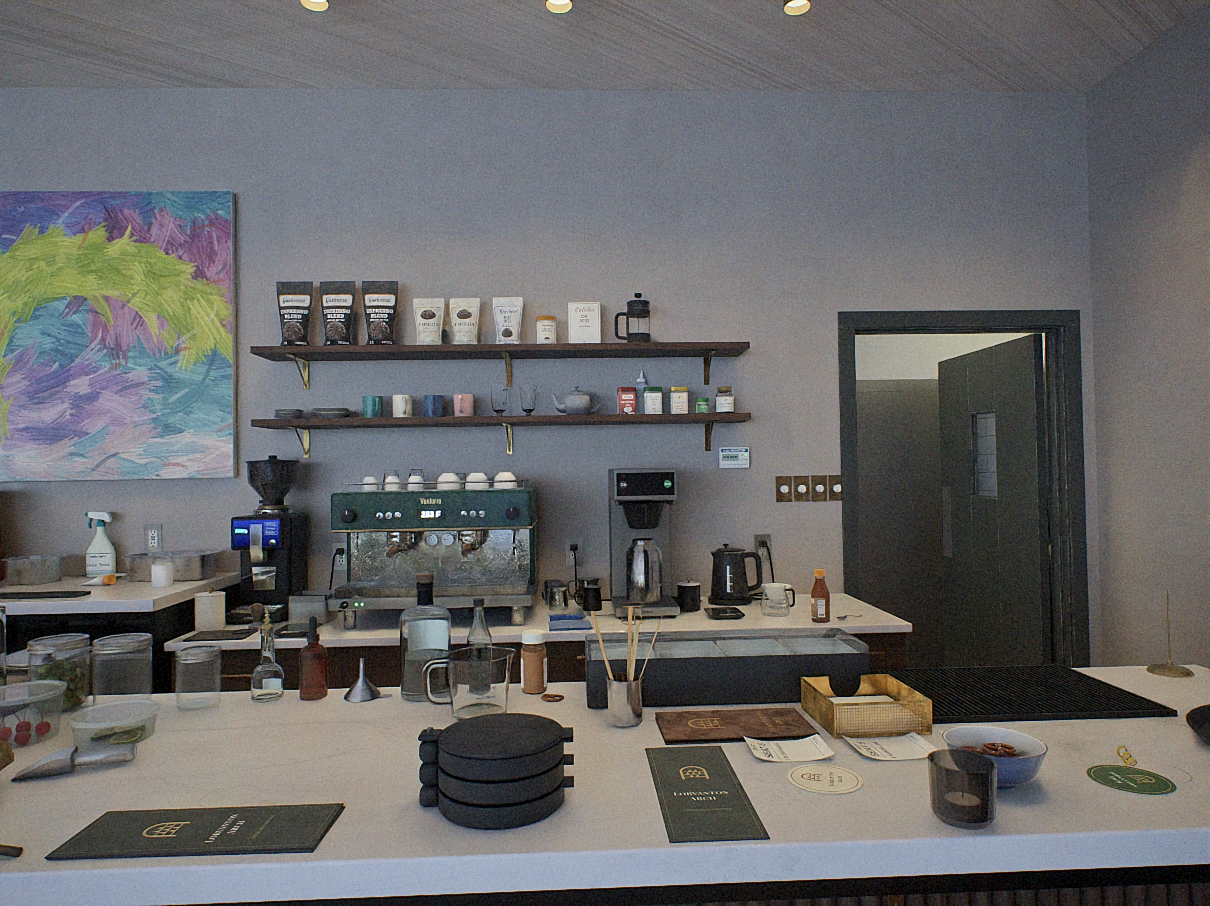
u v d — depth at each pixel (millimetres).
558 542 3306
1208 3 2780
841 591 3354
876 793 943
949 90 3414
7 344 3183
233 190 3279
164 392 3206
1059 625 3448
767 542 3339
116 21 2796
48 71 3130
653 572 2903
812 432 3363
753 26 2895
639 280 3345
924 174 3408
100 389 3195
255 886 795
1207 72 2789
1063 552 3430
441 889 803
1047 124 3437
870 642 2711
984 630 4008
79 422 3189
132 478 3193
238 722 1257
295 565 3059
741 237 3367
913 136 3410
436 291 3306
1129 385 3204
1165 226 2997
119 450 3194
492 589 2733
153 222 3219
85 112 3260
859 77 3287
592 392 3326
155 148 3269
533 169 3335
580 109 3349
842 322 3362
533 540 2963
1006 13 2838
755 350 3360
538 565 3236
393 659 2640
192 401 3210
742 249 3367
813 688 1221
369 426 3171
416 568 2936
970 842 828
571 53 3061
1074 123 3442
